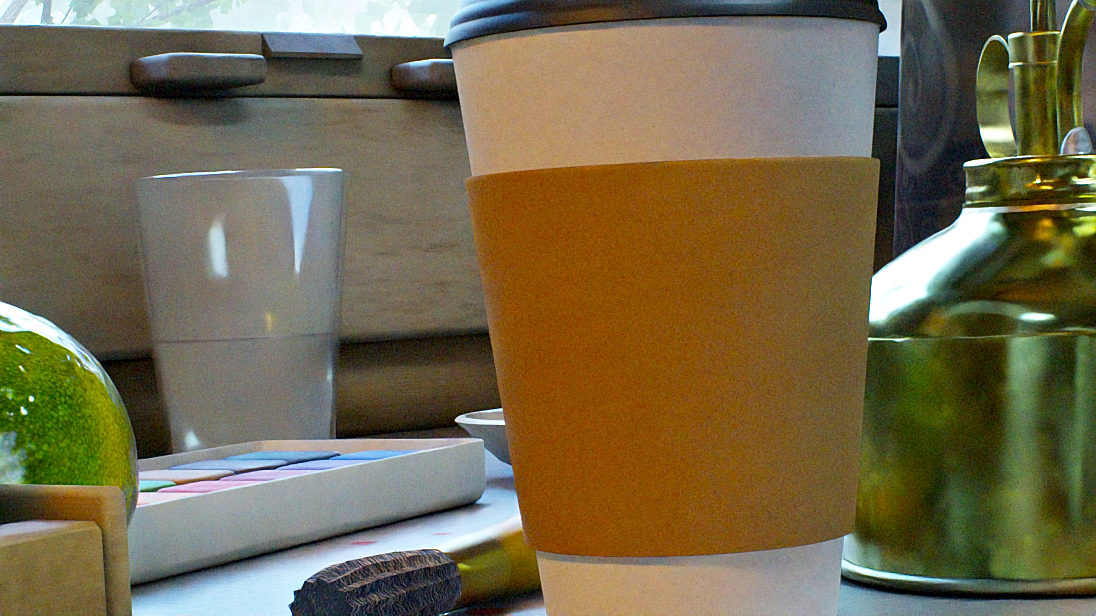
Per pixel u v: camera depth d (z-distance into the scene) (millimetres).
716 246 337
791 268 341
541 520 355
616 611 349
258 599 441
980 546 402
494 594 417
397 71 853
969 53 1009
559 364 345
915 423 410
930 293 410
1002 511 400
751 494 342
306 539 523
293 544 518
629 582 347
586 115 338
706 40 334
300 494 519
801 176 340
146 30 787
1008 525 399
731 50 335
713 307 338
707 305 338
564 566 354
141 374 788
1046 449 396
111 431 396
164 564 471
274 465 581
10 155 741
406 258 850
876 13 352
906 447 411
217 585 463
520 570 422
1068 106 423
